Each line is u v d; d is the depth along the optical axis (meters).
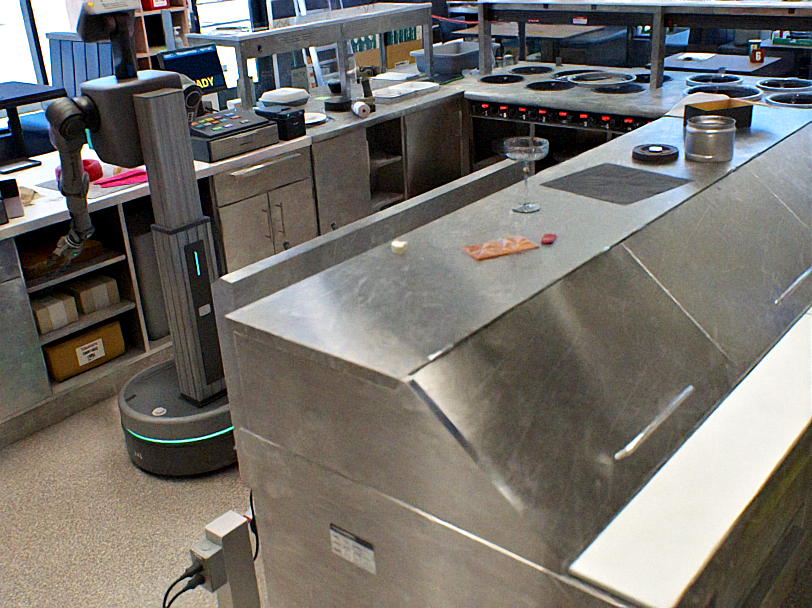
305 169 4.259
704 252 2.022
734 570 1.762
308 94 4.945
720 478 1.487
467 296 1.666
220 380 3.175
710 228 2.098
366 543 1.605
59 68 7.343
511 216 2.082
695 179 2.271
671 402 1.653
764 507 1.460
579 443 1.482
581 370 1.592
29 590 2.680
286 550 1.799
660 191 2.187
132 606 2.592
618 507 1.439
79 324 3.542
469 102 5.108
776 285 2.081
